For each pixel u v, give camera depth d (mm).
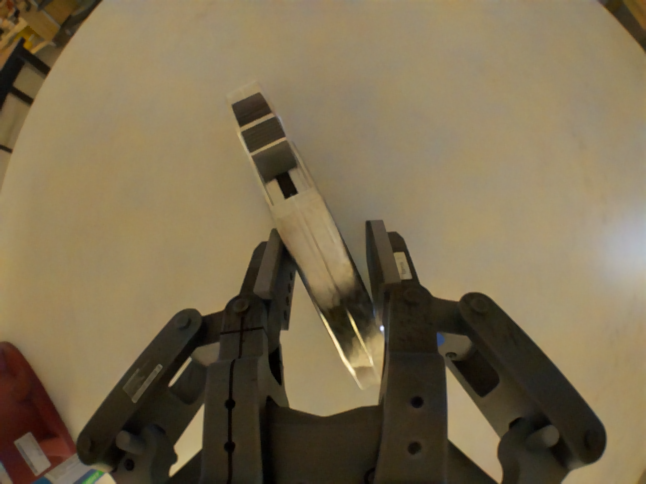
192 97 139
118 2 160
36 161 140
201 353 67
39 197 136
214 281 128
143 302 128
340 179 132
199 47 143
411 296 64
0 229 136
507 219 129
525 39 143
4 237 135
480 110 135
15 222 136
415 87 137
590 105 137
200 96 138
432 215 130
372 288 93
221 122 136
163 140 136
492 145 133
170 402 56
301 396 122
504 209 129
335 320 91
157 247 130
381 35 141
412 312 62
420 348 53
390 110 135
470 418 119
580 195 129
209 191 132
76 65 150
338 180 132
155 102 139
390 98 136
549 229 128
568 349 120
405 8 145
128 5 157
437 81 137
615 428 106
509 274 126
